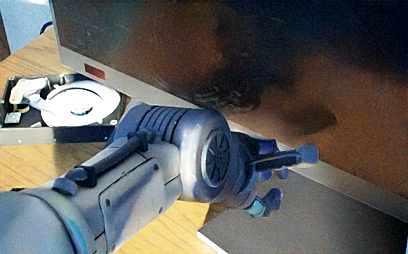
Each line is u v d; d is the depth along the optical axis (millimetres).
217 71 845
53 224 425
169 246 899
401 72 704
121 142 524
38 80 1086
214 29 814
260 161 638
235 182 626
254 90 827
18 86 1079
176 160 532
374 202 811
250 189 646
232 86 843
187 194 548
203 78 864
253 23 778
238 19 787
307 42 750
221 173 567
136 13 873
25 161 1009
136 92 951
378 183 792
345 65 737
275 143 702
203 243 899
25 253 410
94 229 459
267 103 826
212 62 842
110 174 486
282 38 766
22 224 418
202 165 544
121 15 890
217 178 562
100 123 1013
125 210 486
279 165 631
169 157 527
